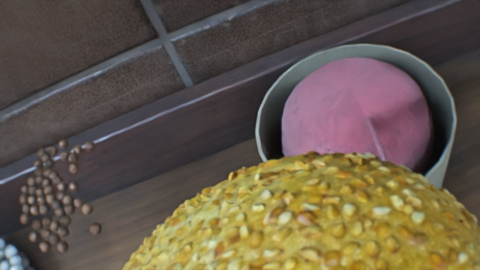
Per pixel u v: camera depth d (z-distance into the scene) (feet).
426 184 0.204
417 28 0.880
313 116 0.687
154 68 0.870
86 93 0.868
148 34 0.812
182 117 0.898
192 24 0.829
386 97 0.667
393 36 0.880
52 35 0.758
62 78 0.830
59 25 0.748
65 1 0.720
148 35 0.814
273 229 0.177
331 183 0.195
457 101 0.913
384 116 0.655
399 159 0.663
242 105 0.916
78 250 0.952
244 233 0.181
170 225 0.234
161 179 1.002
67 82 0.846
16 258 0.888
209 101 0.886
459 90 0.926
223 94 0.882
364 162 0.216
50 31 0.751
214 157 0.998
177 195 0.967
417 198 0.181
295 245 0.167
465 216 0.193
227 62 0.903
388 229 0.167
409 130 0.666
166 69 0.879
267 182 0.212
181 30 0.832
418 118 0.679
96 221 0.983
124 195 1.004
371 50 0.823
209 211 0.213
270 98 0.822
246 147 0.991
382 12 0.883
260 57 0.914
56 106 0.870
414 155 0.674
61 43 0.775
